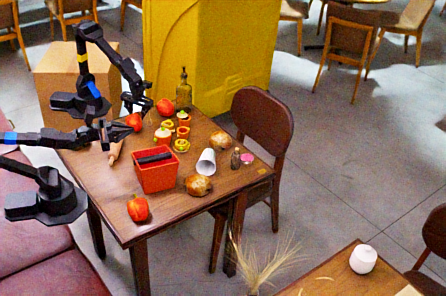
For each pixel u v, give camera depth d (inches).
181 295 84.78
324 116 139.33
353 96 144.30
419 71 171.35
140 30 185.73
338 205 107.37
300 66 166.64
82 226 97.17
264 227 100.33
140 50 169.90
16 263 66.68
